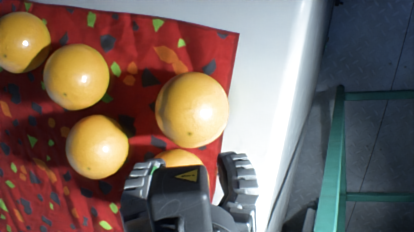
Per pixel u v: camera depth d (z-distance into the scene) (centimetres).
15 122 54.2
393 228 128.5
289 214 141.5
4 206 62.5
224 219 15.7
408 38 107.9
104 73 40.9
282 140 41.2
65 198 55.4
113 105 46.4
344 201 112.9
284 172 62.9
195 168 14.5
